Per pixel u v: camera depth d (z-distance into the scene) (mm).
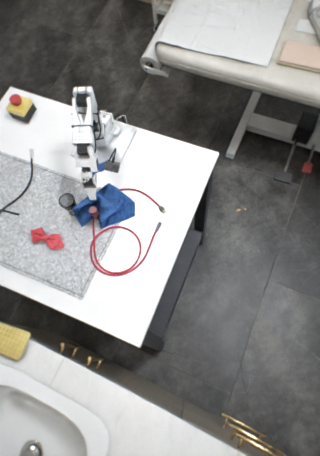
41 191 1166
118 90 2415
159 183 1146
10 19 2750
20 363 961
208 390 1691
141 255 1059
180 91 2367
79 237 1094
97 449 866
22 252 1091
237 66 1473
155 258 1052
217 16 1574
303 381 1674
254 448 1194
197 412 1368
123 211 1112
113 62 2511
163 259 1049
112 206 1078
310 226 1946
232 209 2021
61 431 1009
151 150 1195
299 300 1807
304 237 1926
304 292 1820
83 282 1039
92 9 2722
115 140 1208
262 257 1904
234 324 1789
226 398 1673
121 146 1197
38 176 1189
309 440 1591
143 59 1693
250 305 1817
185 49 1535
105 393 916
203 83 2375
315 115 1971
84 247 1080
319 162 2085
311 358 1706
